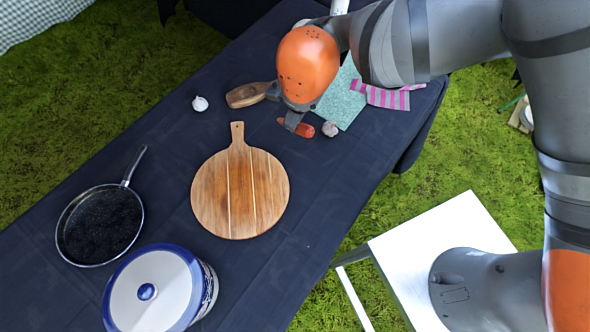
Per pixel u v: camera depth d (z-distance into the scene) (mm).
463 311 606
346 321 1326
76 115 1754
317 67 481
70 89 1847
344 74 1038
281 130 924
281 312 694
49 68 1895
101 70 1917
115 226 758
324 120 950
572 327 343
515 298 507
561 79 252
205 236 765
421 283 706
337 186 847
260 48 1082
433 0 347
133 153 864
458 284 622
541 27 242
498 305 523
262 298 705
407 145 1381
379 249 738
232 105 935
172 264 510
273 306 699
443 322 664
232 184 817
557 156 316
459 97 1969
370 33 382
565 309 348
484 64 2075
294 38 477
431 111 1178
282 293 712
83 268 717
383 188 1647
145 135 892
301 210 809
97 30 2077
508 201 1646
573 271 338
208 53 2049
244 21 1717
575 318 338
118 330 465
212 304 645
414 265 725
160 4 1921
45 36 2020
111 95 1847
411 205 1601
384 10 374
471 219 786
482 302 556
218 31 2004
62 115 1748
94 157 852
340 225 795
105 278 709
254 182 822
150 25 2135
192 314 483
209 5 1831
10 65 1905
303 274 734
